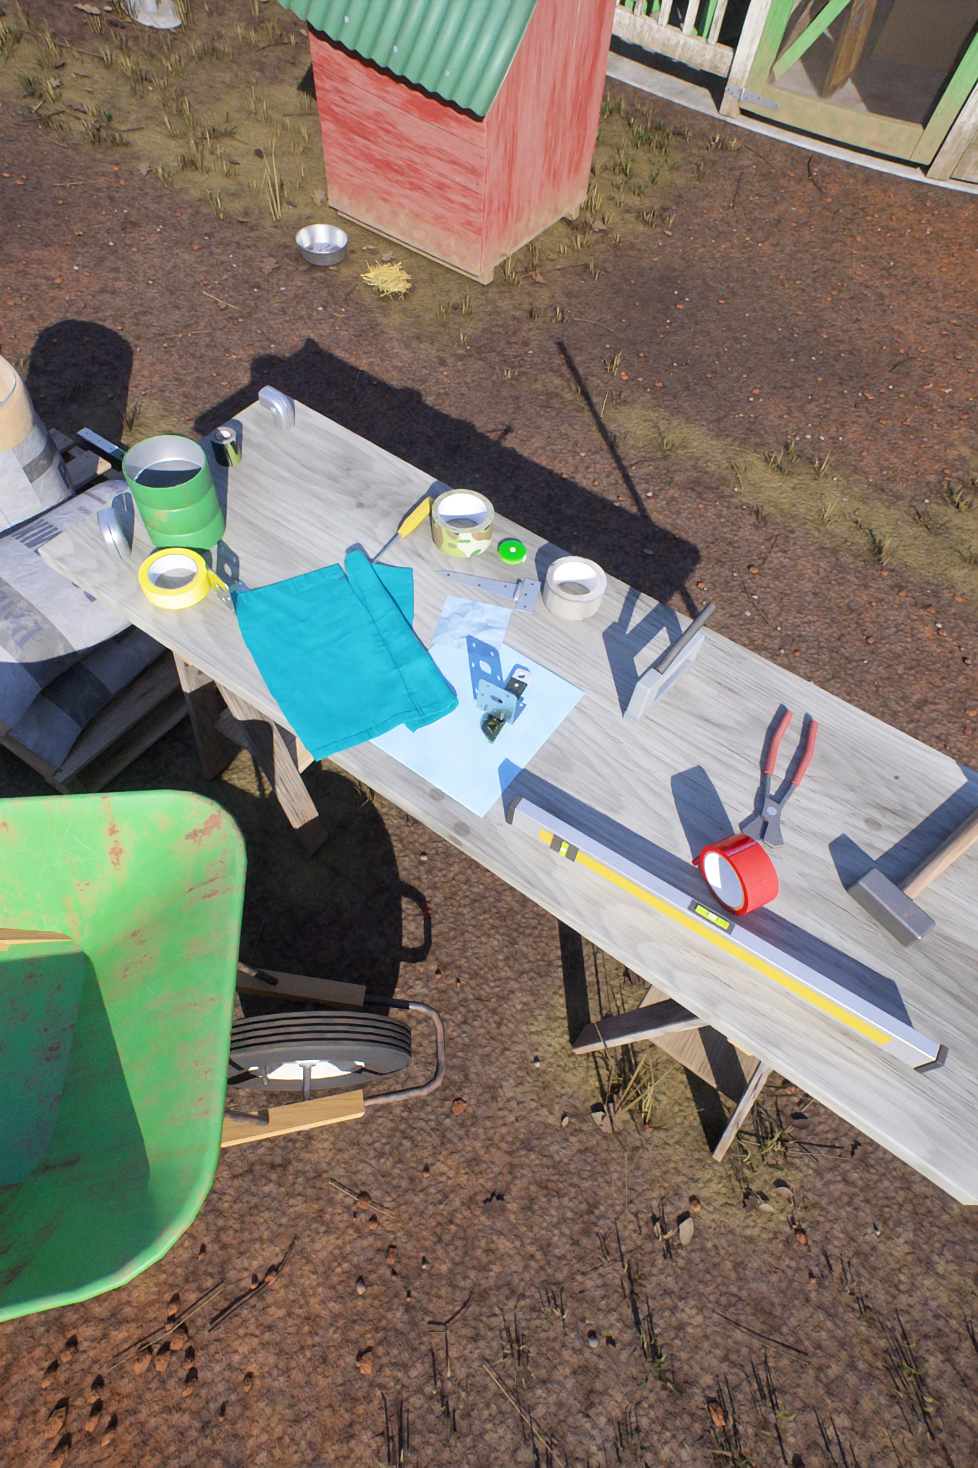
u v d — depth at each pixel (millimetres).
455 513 1470
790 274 3425
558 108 3069
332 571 1392
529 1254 1540
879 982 1071
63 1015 1366
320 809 2000
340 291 3180
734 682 1320
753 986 1058
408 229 3240
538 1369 1456
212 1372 1435
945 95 3662
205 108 3806
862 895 1109
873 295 3367
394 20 2803
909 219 3666
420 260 3329
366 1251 1527
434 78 2755
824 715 1295
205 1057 1095
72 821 1300
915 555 2594
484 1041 1735
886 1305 1545
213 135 3685
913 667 2351
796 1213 1604
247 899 1869
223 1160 1591
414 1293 1499
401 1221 1555
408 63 2771
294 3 2898
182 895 1274
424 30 2762
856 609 2464
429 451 2724
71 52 3840
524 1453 1407
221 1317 1469
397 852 1952
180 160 3547
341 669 1284
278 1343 1454
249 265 3229
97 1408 1417
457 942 1844
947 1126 985
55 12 3976
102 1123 1190
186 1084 1092
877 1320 1533
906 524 2667
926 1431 1465
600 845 1093
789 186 3792
